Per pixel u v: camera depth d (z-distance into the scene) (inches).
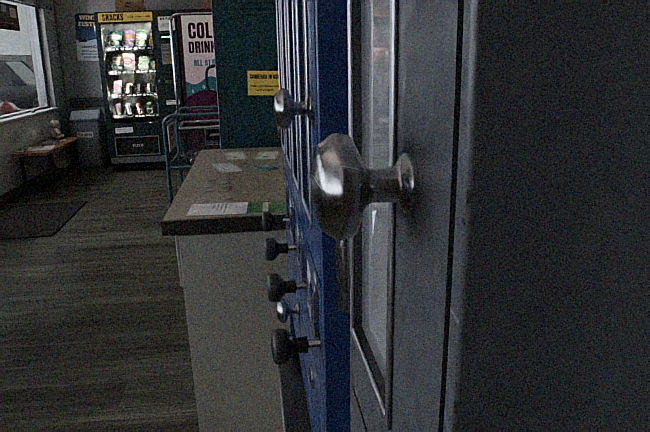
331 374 19.25
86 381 86.22
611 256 5.60
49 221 176.24
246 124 82.21
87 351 95.44
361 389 11.64
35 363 91.58
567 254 5.52
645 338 5.95
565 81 5.01
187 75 246.41
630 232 5.55
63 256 143.81
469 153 5.11
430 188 6.24
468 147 5.10
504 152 5.13
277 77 80.83
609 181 5.35
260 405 50.11
